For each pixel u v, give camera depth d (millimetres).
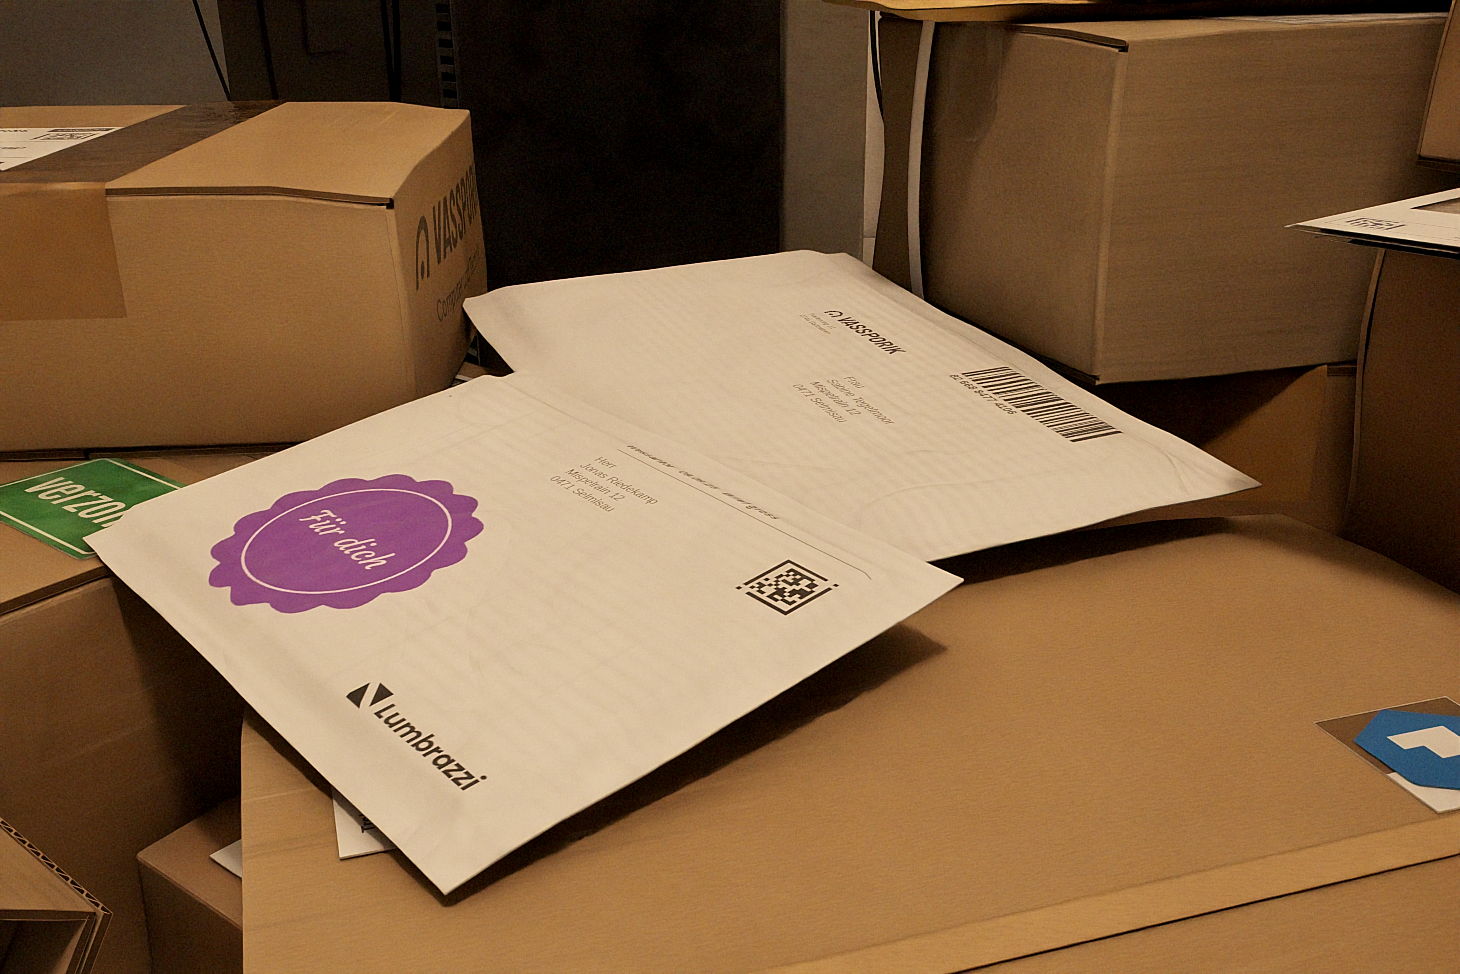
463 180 649
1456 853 311
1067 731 360
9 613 413
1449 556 460
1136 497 464
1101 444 491
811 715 369
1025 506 455
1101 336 551
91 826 446
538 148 818
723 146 888
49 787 431
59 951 328
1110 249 539
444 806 314
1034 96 571
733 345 579
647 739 334
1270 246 561
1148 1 589
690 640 360
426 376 548
